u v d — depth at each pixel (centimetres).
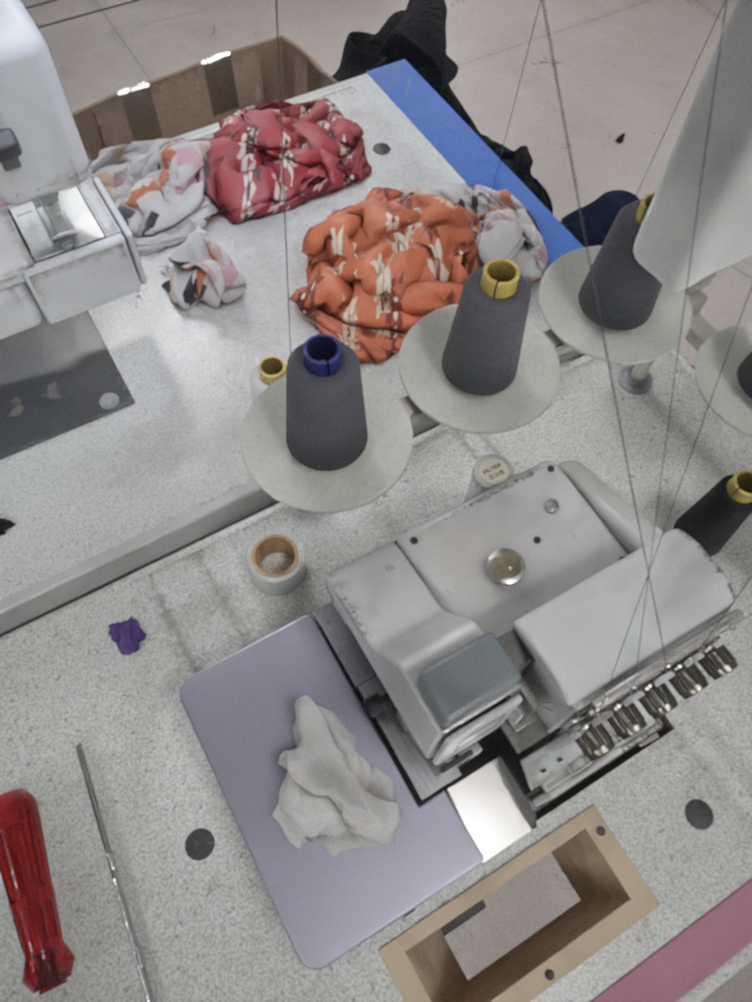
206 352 84.9
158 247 91.3
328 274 84.3
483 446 80.1
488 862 61.4
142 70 229.6
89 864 60.5
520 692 45.8
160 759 64.4
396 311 83.6
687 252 53.2
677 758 65.7
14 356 83.4
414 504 76.6
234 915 59.2
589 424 81.8
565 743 50.3
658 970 58.2
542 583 53.3
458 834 54.2
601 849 61.9
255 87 144.0
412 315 84.2
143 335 85.8
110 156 96.6
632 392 83.7
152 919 58.9
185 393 82.2
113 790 63.2
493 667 42.4
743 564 74.5
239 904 59.5
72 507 75.4
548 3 252.4
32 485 76.4
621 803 63.8
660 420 82.3
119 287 75.9
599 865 63.4
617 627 44.3
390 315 83.4
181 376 83.2
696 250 52.6
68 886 59.8
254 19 243.5
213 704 58.1
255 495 77.4
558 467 58.0
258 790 55.2
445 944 69.0
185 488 76.7
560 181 211.7
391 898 52.2
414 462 78.9
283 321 87.3
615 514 55.5
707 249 52.5
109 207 73.7
